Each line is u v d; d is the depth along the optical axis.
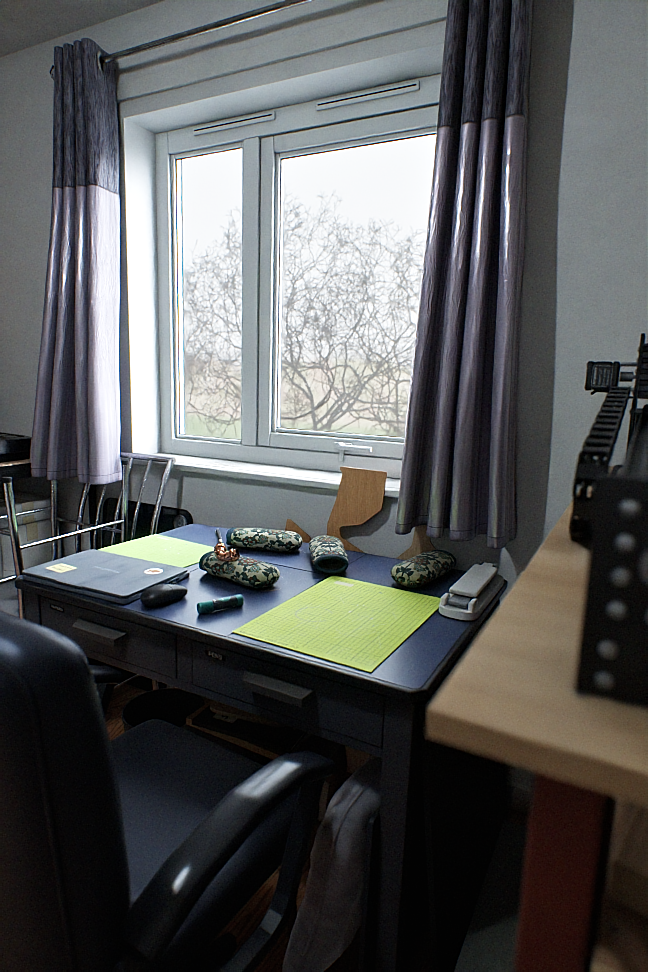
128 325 2.219
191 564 1.585
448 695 0.361
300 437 2.124
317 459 2.095
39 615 1.455
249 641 1.145
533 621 0.477
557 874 0.371
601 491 0.346
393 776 1.045
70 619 1.404
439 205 1.477
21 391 2.558
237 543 1.726
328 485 1.878
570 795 0.360
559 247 1.506
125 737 1.188
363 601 1.357
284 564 1.615
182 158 2.205
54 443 2.112
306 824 0.930
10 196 2.417
